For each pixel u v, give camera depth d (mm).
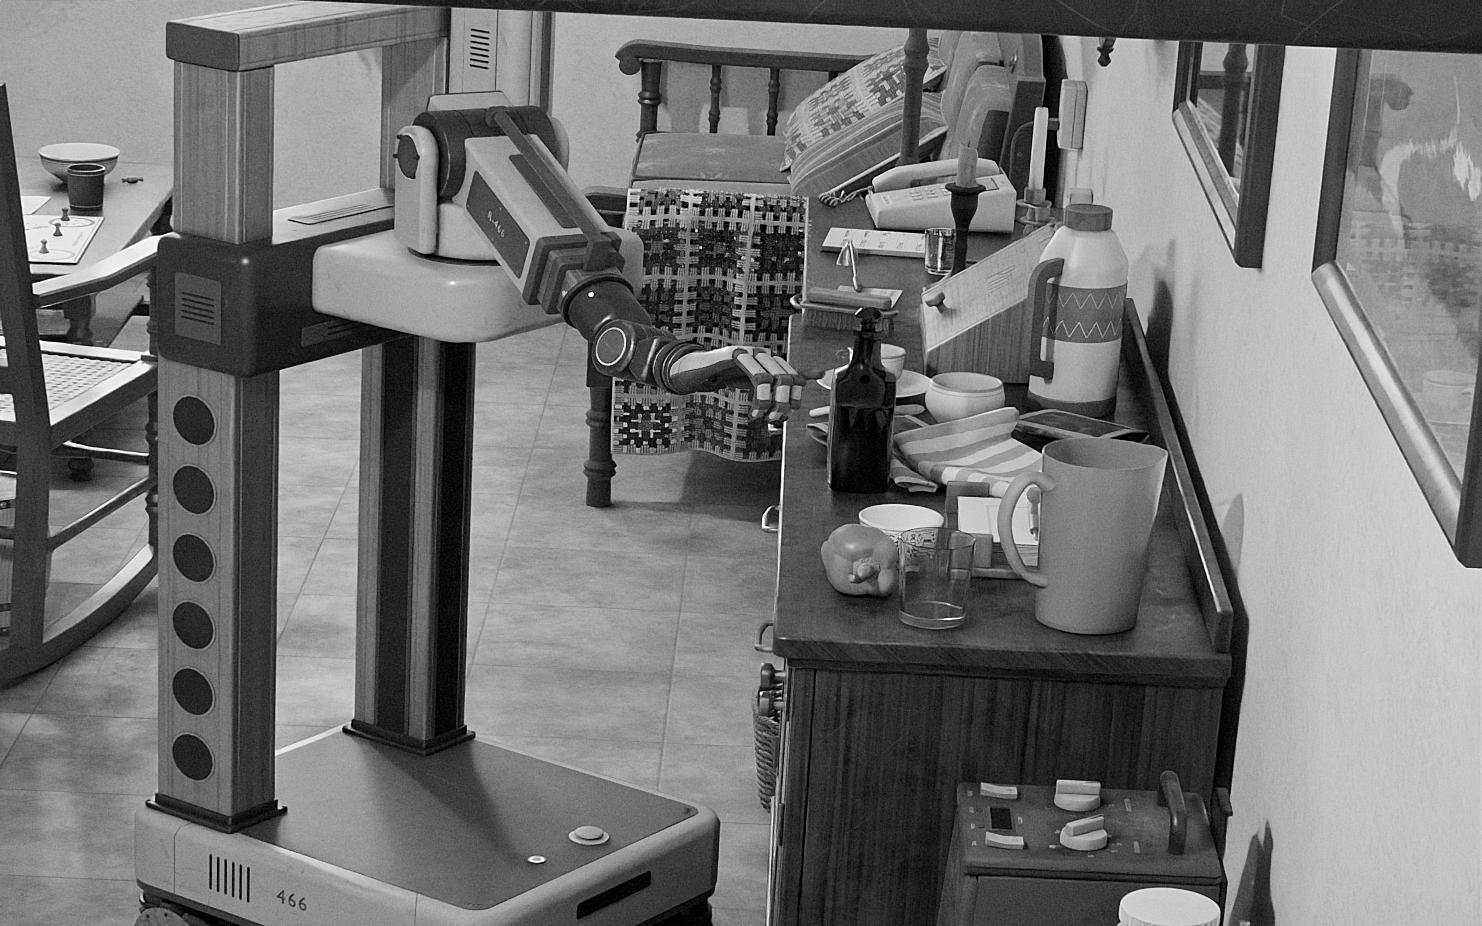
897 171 5874
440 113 4193
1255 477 3632
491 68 4372
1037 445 4274
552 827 4515
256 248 4204
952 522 3937
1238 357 3823
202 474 4333
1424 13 578
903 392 4448
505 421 7079
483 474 6738
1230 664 3592
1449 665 2555
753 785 5320
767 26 7874
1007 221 5767
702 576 6227
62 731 5406
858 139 7044
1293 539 3345
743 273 6551
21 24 7903
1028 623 3662
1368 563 2923
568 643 5873
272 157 4229
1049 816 3366
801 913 3709
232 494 4315
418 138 4172
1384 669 2818
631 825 4532
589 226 4025
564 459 6852
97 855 4971
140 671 5664
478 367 7447
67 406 5638
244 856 4421
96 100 7958
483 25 4362
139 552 6008
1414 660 2692
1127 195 5173
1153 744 3638
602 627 5954
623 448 6938
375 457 4652
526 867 4392
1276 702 3390
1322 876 3058
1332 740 3049
